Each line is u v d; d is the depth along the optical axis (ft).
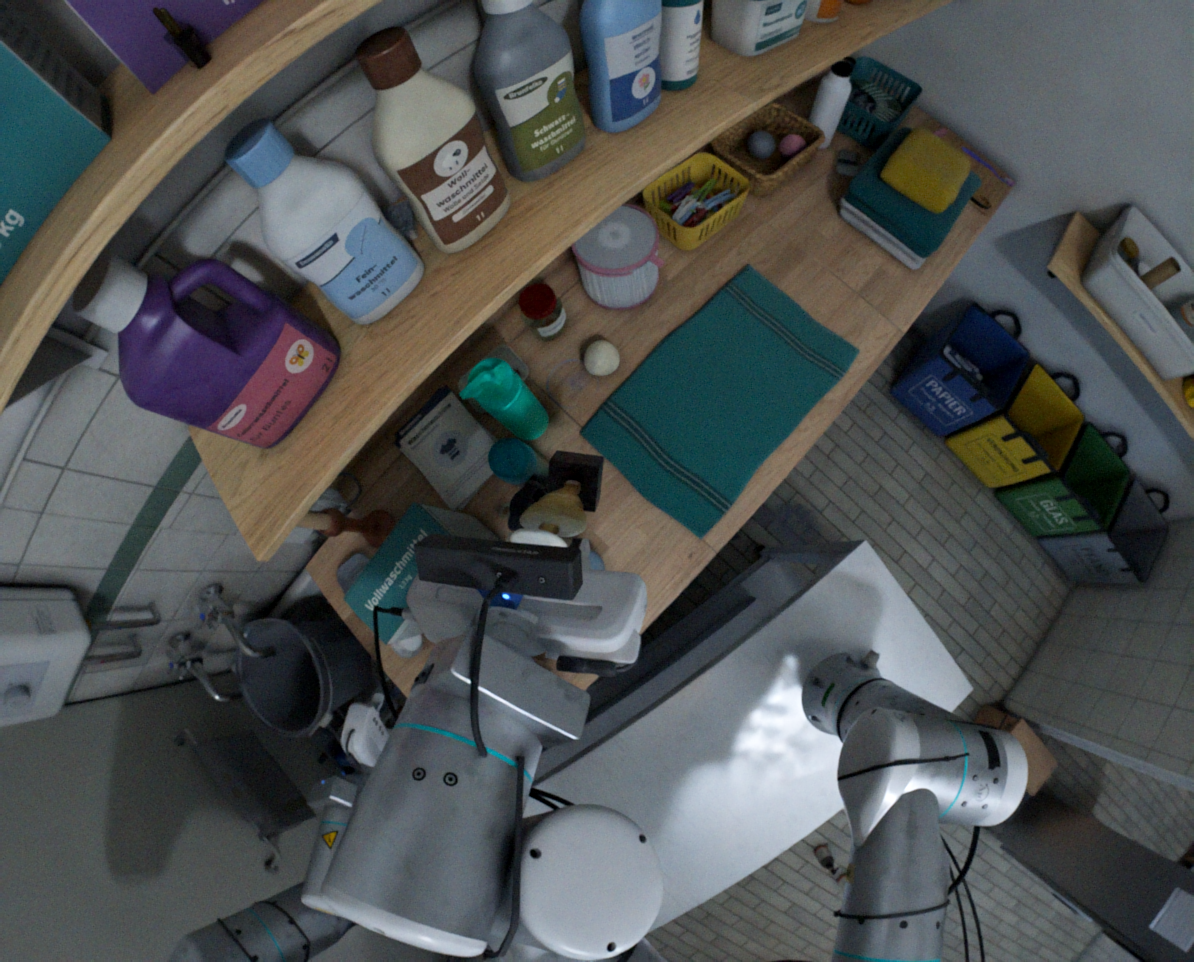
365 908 0.473
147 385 0.907
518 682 0.871
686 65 1.759
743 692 2.563
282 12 0.513
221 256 1.271
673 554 2.773
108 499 1.332
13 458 0.843
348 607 2.670
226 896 1.472
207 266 0.961
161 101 0.478
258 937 0.963
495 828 0.692
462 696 0.838
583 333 3.049
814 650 2.612
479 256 1.704
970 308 4.991
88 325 0.942
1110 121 2.338
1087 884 2.896
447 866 0.582
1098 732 3.512
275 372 1.311
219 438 1.551
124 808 1.345
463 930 0.525
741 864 2.323
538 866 0.674
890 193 2.872
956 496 5.823
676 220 3.046
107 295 0.693
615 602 1.183
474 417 2.930
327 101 1.195
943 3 2.293
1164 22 1.454
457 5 1.249
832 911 4.632
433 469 2.834
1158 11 1.430
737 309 3.077
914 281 3.172
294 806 2.271
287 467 1.530
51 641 1.010
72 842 0.922
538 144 1.591
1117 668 3.871
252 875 1.735
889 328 3.086
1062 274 3.001
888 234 3.047
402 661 2.611
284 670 2.992
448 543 1.076
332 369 1.570
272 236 1.061
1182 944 1.521
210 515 1.988
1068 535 5.049
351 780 1.655
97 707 1.625
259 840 1.996
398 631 1.953
